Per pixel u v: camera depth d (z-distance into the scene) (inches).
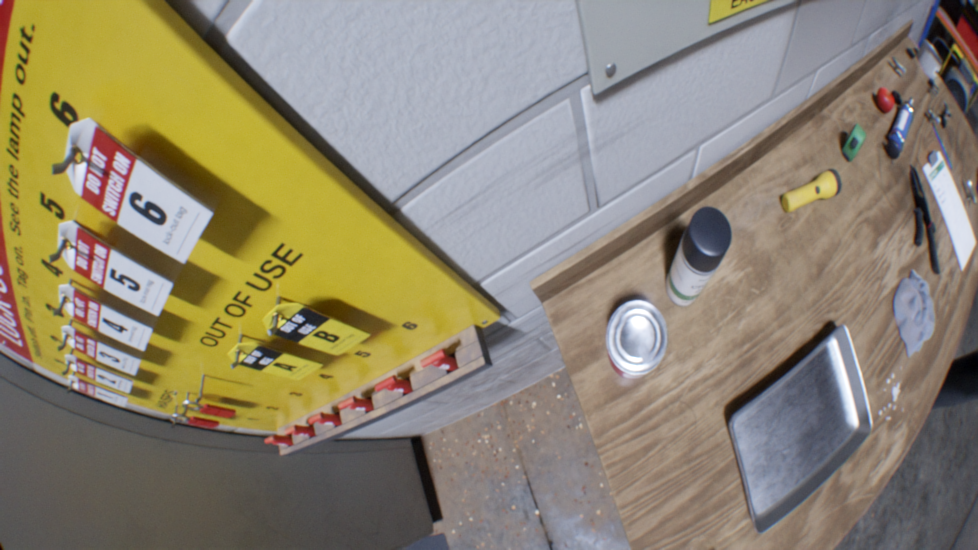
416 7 6.60
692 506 14.73
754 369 15.80
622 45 8.94
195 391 14.04
